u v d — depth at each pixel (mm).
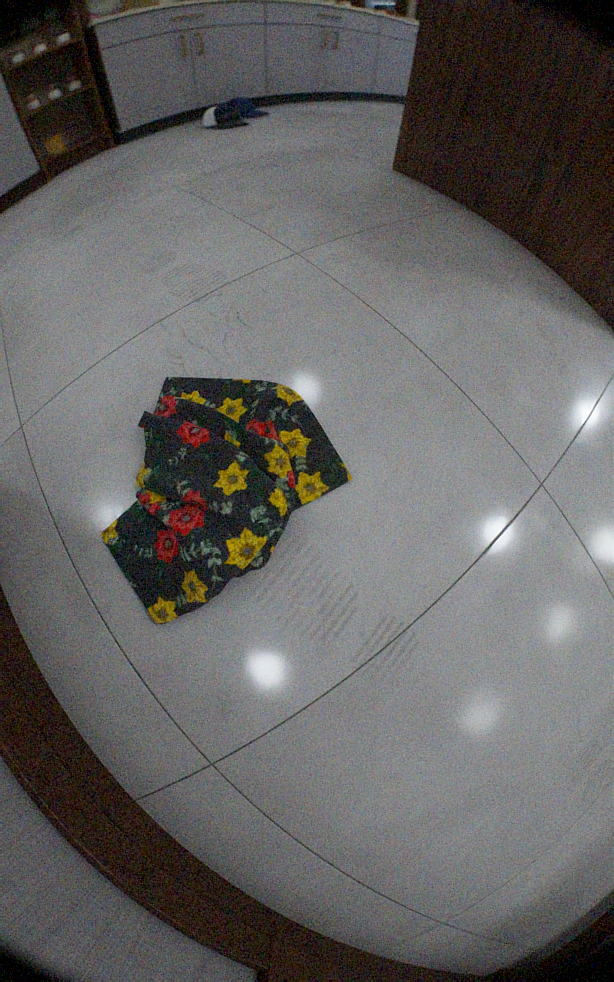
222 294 520
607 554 399
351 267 546
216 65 691
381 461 434
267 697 350
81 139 845
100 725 326
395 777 316
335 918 220
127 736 324
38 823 141
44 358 488
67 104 620
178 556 377
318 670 361
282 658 365
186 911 143
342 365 476
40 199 779
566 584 387
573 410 472
